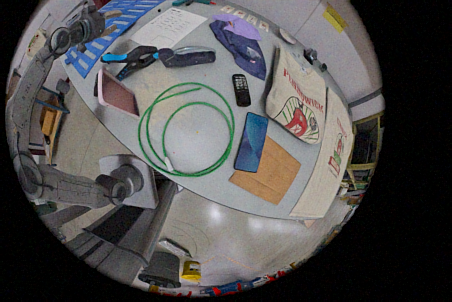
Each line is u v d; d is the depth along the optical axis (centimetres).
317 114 25.5
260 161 28.1
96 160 108.5
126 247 12.3
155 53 31.1
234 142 29.9
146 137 30.2
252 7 44.7
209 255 73.4
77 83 34.7
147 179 44.4
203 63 34.7
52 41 6.8
